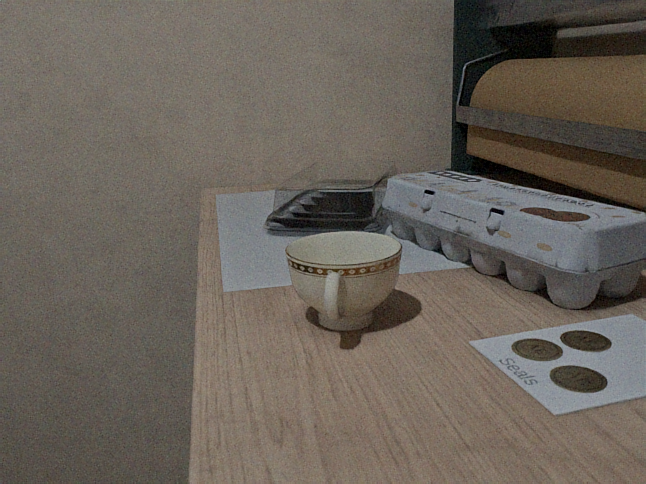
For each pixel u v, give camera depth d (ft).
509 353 1.364
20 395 3.652
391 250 1.596
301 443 1.078
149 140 3.401
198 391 1.268
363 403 1.197
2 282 3.458
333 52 3.459
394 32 3.493
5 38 3.136
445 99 3.653
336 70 3.489
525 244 1.637
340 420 1.143
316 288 1.444
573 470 0.979
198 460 1.043
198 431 1.127
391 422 1.130
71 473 3.847
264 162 3.552
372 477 0.982
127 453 3.882
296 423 1.139
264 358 1.399
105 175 3.407
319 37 3.424
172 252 3.593
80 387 3.708
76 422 3.763
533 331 1.468
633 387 1.205
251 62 3.391
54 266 3.488
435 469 0.995
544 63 2.868
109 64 3.260
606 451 1.023
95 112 3.310
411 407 1.176
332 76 3.494
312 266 1.423
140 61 3.284
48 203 3.390
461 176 2.236
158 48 3.284
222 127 3.456
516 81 2.945
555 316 1.560
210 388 1.277
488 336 1.463
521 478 0.966
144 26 3.242
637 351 1.349
